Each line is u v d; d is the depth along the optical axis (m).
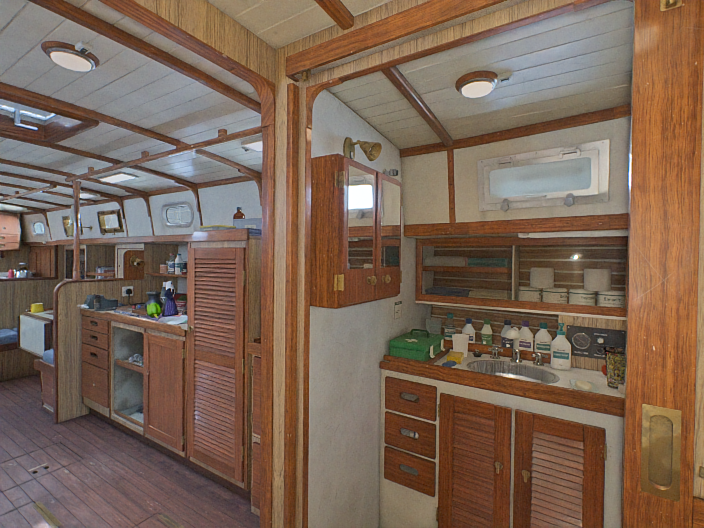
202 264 1.993
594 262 1.706
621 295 1.542
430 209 1.744
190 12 0.807
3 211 4.607
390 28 0.786
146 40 1.004
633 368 0.575
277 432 1.040
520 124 1.430
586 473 1.195
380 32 0.800
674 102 0.546
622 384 1.279
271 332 1.042
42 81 1.249
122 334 2.671
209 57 0.905
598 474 1.177
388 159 1.663
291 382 0.978
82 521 1.728
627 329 0.581
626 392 0.581
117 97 1.368
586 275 1.620
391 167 1.691
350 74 0.896
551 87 1.169
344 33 0.905
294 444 0.993
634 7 0.574
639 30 0.568
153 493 1.937
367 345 1.522
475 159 1.591
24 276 4.204
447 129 1.521
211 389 1.944
